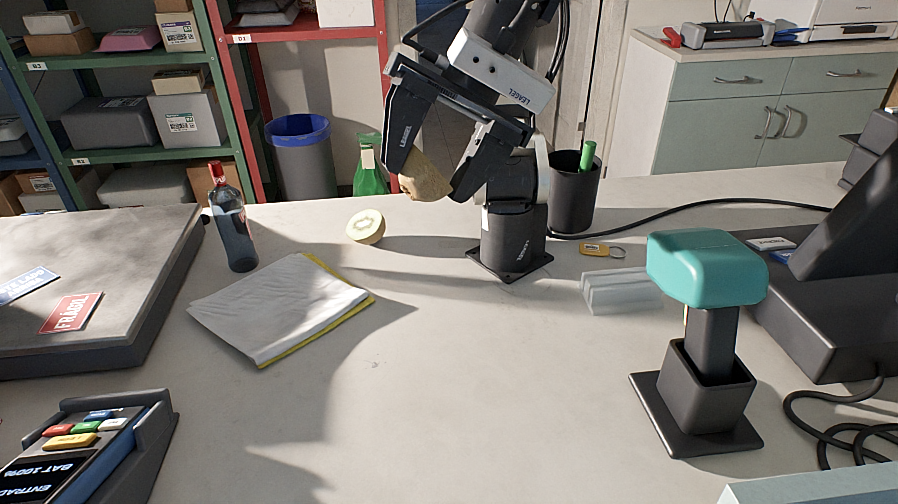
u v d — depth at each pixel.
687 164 2.352
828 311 0.540
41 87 2.281
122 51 1.873
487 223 0.669
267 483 0.457
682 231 0.480
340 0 1.858
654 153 2.320
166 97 1.959
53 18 1.808
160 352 0.591
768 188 0.885
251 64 2.298
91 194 2.336
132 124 2.020
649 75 2.304
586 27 2.559
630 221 0.805
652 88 2.287
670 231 0.487
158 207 0.747
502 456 0.476
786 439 0.485
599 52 2.531
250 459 0.477
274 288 0.669
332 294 0.657
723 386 0.442
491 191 0.632
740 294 0.426
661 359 0.570
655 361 0.567
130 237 0.683
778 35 2.137
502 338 0.600
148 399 0.487
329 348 0.592
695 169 2.372
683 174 0.934
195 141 2.065
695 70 2.104
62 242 0.675
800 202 0.845
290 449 0.485
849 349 0.502
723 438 0.473
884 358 0.517
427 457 0.476
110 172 2.534
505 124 0.492
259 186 2.176
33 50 1.846
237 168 2.200
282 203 0.870
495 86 0.421
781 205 0.838
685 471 0.460
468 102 0.473
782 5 2.213
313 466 0.470
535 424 0.503
